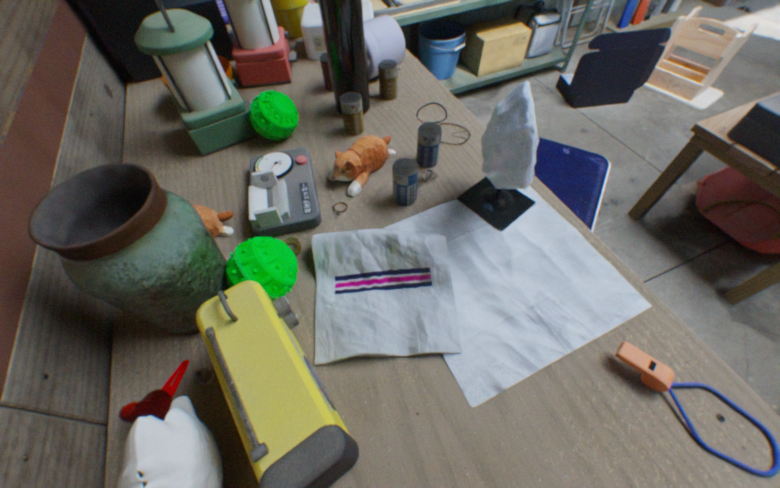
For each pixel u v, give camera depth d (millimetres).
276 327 279
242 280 338
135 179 297
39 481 252
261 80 660
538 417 313
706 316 1179
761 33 2348
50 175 380
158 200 273
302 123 595
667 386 308
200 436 271
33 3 479
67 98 471
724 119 1091
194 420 275
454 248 425
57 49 492
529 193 477
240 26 595
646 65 1759
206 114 509
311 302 391
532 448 299
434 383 334
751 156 988
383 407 323
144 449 239
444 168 514
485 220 450
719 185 1474
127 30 627
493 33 1849
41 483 252
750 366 1078
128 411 281
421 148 489
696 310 1193
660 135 1753
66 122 455
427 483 287
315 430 233
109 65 668
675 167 1217
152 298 292
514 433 307
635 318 366
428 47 1811
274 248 354
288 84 673
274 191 464
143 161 550
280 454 225
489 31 1863
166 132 594
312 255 429
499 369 339
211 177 522
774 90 1948
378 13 1463
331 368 346
